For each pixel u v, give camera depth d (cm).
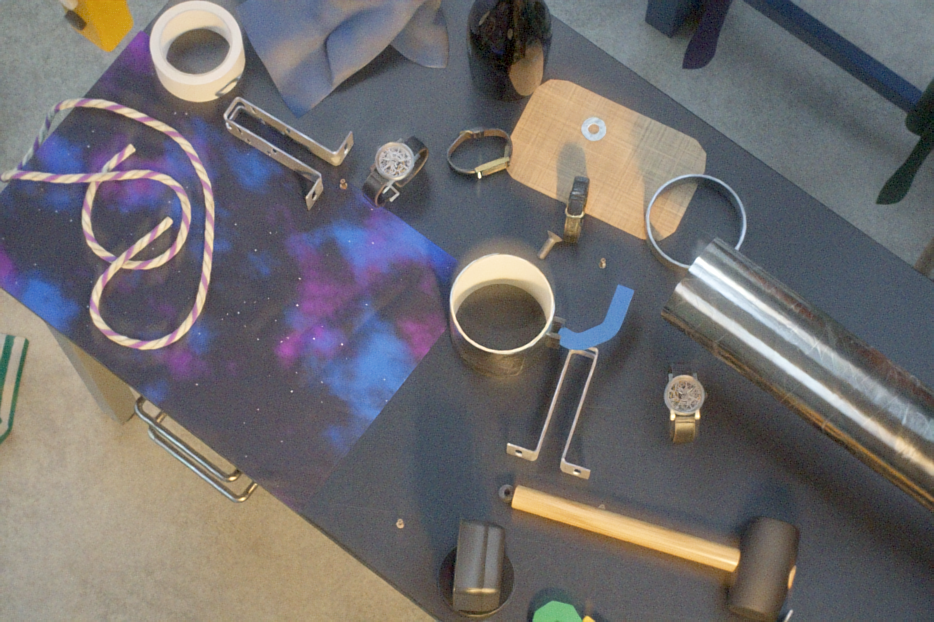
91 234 246.9
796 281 246.3
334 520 239.1
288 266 246.7
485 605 228.6
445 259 246.9
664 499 239.7
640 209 248.4
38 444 323.1
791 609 236.5
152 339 244.4
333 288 246.0
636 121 251.2
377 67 253.1
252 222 248.0
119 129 251.0
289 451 241.0
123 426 323.8
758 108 337.2
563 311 245.4
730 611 236.5
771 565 231.8
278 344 244.3
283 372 243.4
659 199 248.7
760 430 241.8
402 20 249.1
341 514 239.2
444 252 247.1
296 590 317.4
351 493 239.9
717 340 224.4
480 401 242.6
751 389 243.0
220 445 241.2
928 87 281.1
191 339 244.4
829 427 222.8
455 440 241.4
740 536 238.6
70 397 325.0
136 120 251.3
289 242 247.4
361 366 243.6
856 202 333.2
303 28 250.5
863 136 336.0
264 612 316.5
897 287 246.2
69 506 320.6
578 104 251.8
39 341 327.2
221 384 243.0
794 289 246.1
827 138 335.9
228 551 318.9
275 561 318.5
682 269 245.1
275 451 241.0
